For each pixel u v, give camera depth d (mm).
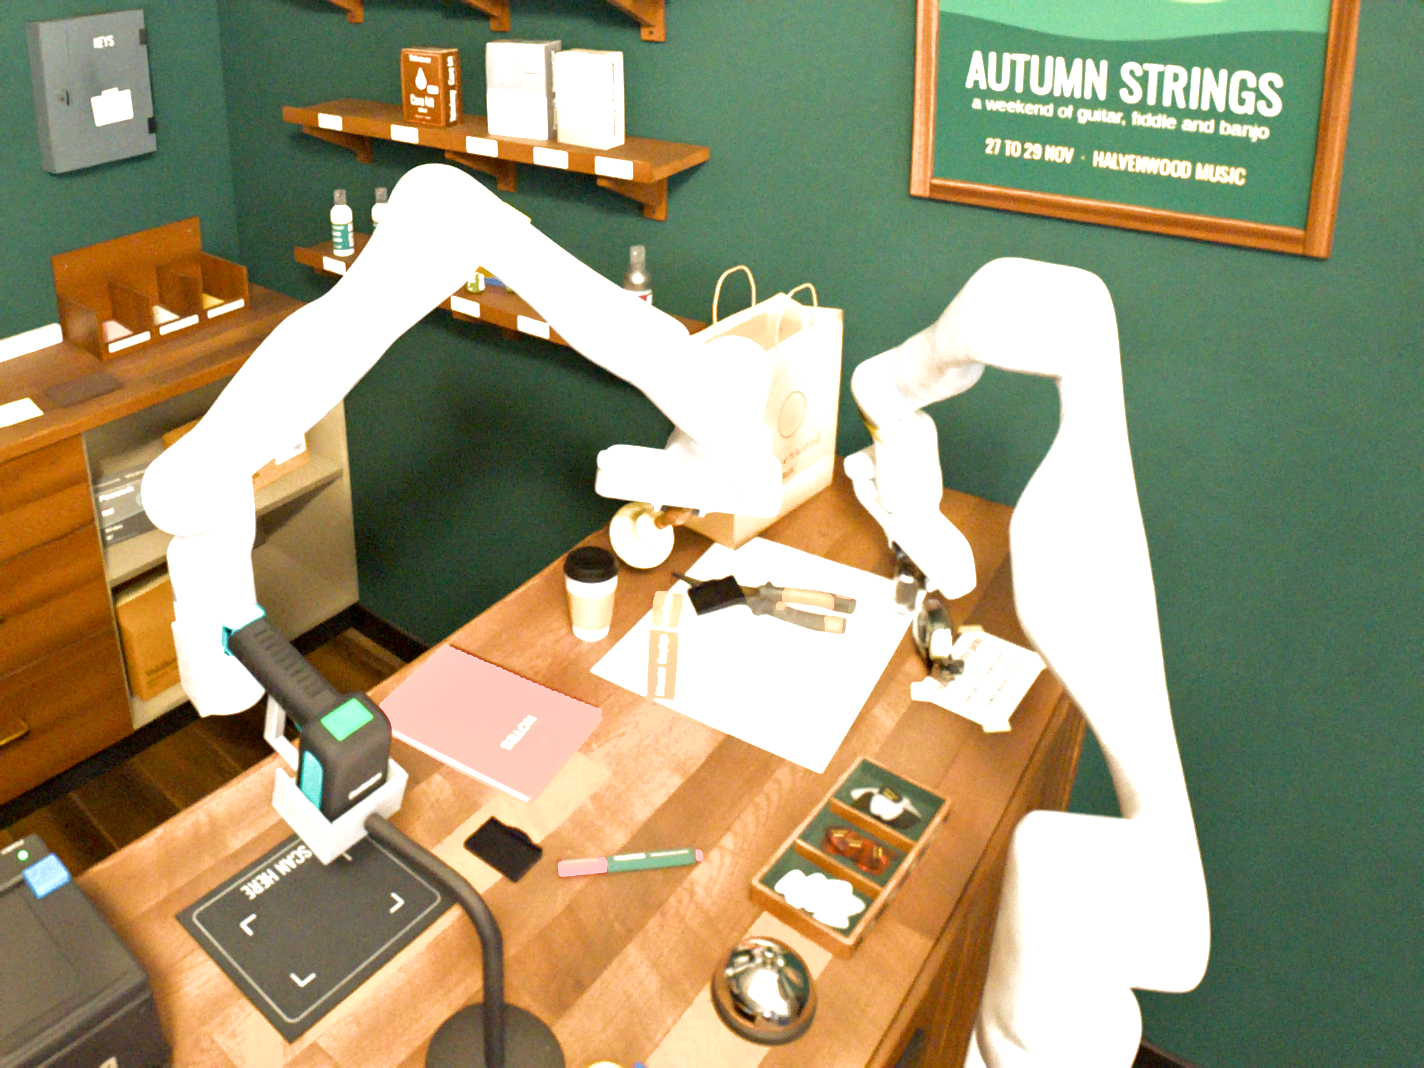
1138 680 552
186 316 2368
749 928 784
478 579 2226
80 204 2387
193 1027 733
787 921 779
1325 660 1055
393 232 878
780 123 1544
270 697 812
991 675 1036
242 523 1113
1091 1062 479
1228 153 1085
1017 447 1331
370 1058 701
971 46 1302
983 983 1031
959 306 829
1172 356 1166
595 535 1409
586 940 792
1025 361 754
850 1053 662
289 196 2501
